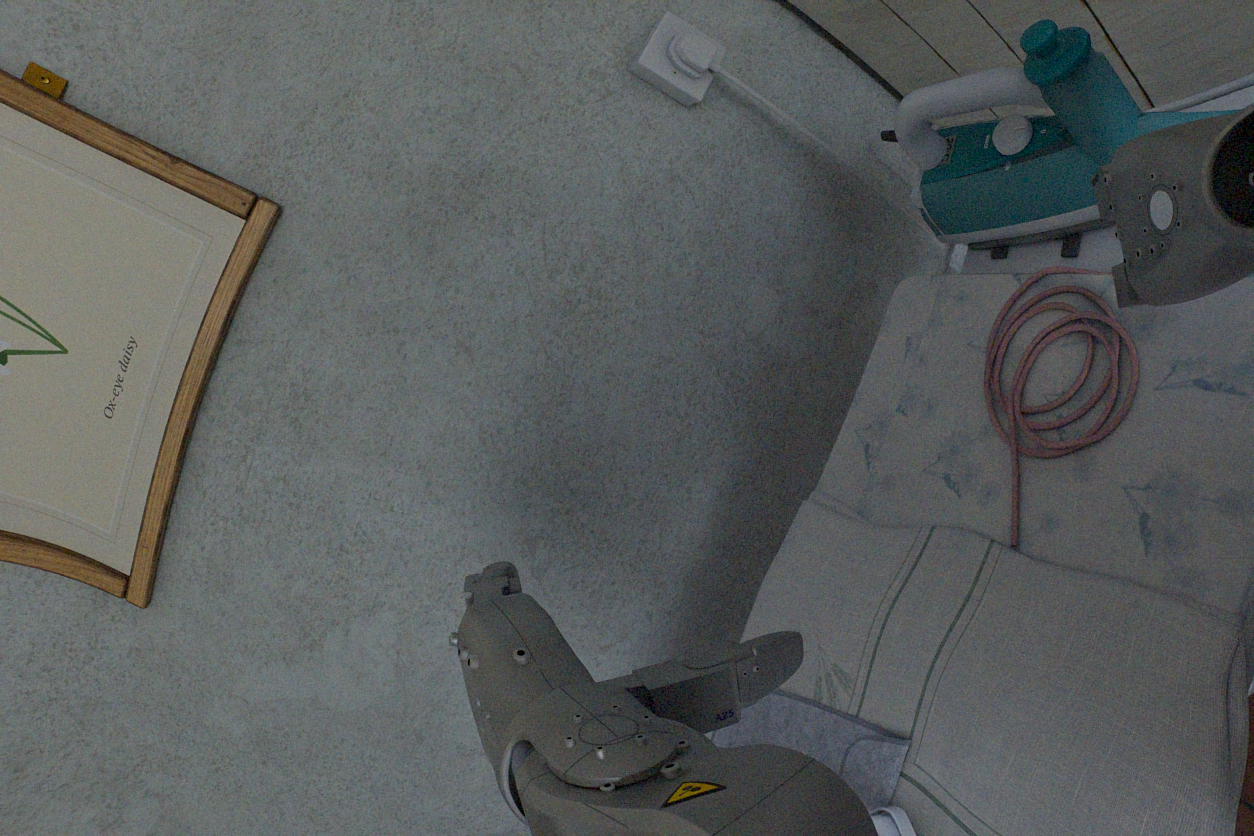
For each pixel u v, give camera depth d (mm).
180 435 536
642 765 149
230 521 583
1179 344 301
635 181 695
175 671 566
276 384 589
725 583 802
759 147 744
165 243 515
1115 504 309
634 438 733
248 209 537
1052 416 379
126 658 543
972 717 335
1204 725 230
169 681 564
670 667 240
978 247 516
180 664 568
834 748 418
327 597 630
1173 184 204
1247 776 713
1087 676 279
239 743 600
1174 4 452
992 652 347
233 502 583
